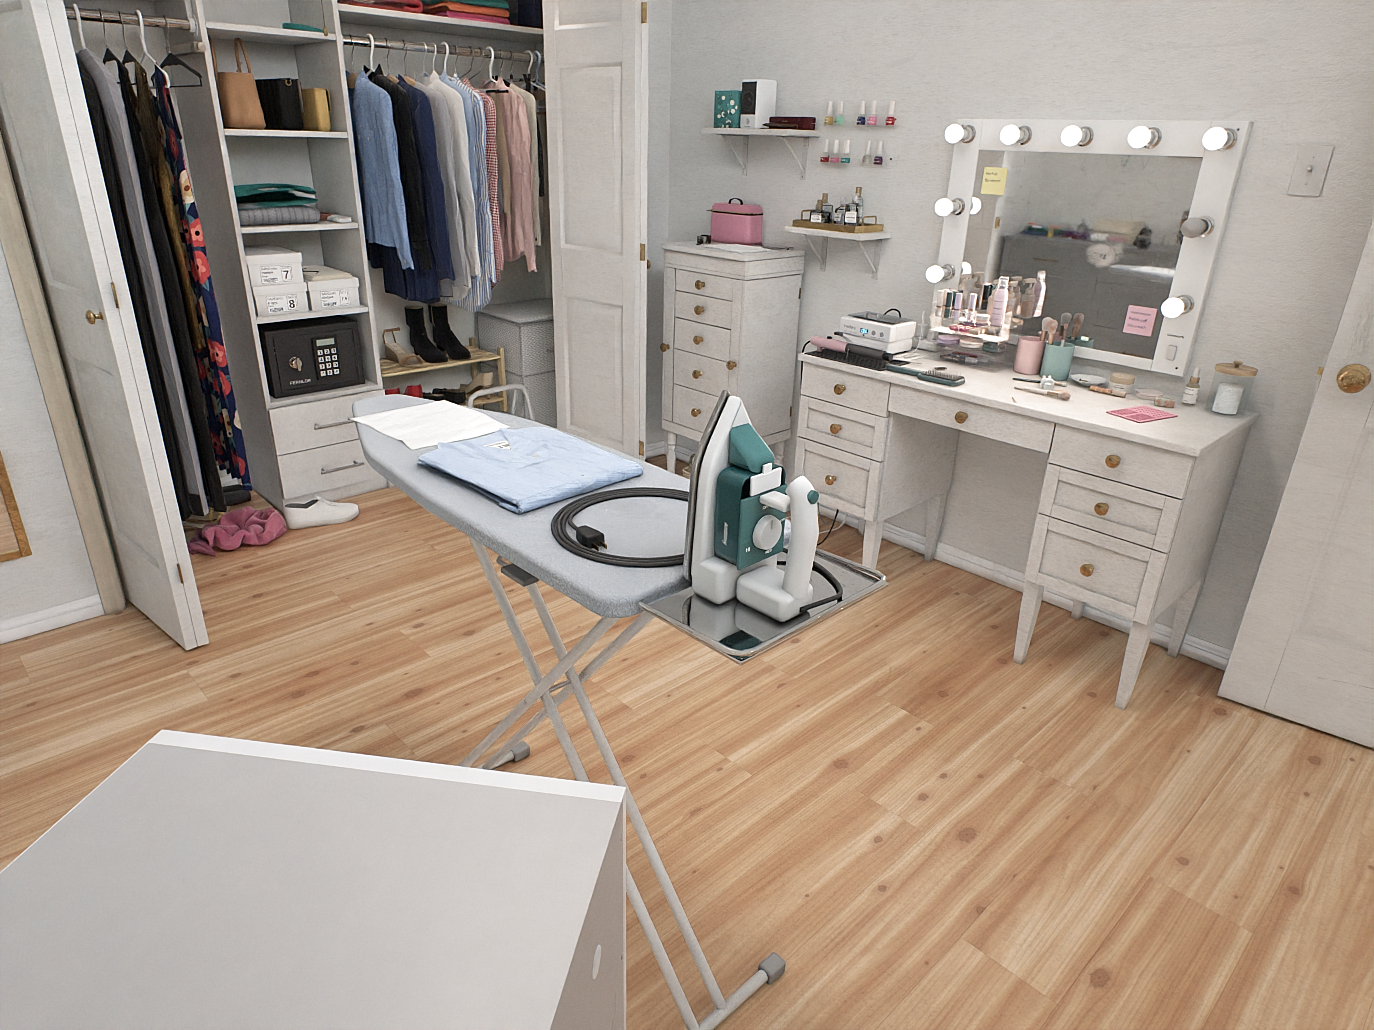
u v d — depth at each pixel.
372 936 0.693
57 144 1.949
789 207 3.227
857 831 1.898
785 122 3.045
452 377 4.095
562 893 0.738
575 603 2.787
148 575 2.478
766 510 1.021
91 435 2.457
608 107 3.006
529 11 3.478
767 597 1.012
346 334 3.339
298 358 3.202
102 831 0.788
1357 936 1.679
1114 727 2.266
